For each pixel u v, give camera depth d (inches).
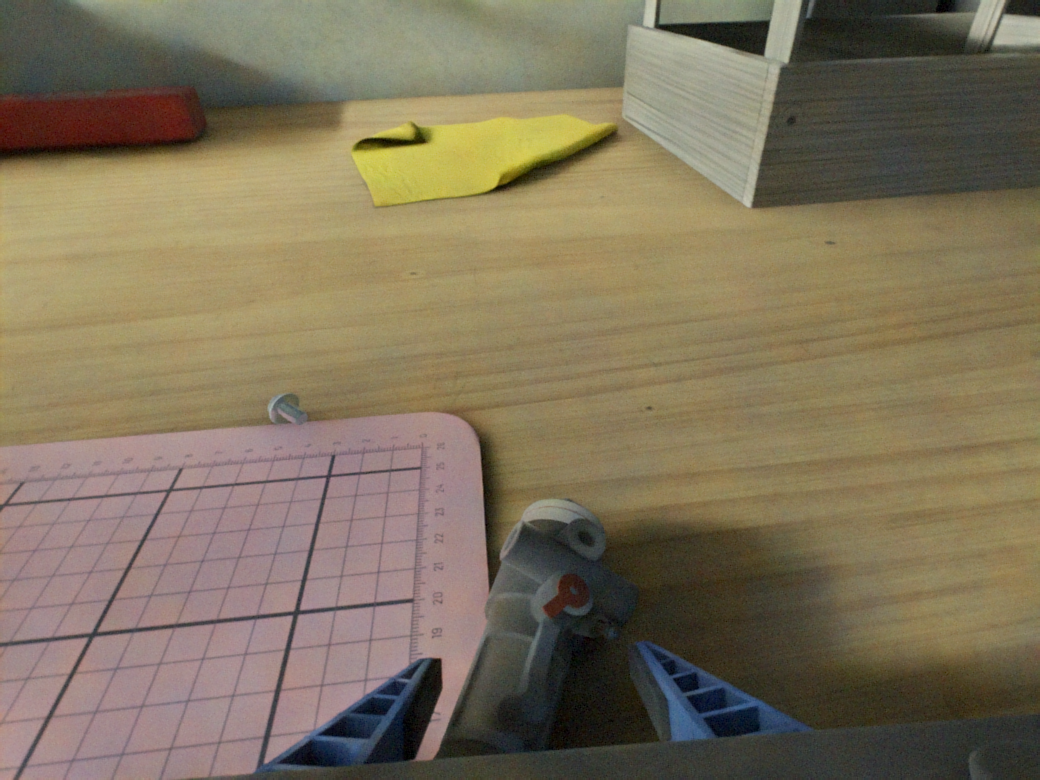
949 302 11.28
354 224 15.24
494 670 4.72
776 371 9.50
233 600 6.13
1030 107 15.25
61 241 14.65
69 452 8.06
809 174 15.33
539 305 11.47
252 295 12.04
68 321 11.29
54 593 6.24
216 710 5.22
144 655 5.65
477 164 19.46
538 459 7.92
